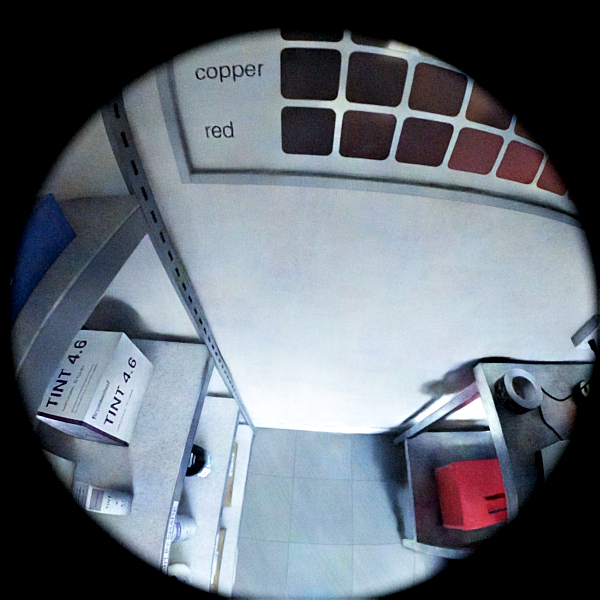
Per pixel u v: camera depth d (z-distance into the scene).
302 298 0.567
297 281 0.526
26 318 0.204
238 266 0.502
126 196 0.346
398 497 1.232
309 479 1.284
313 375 0.882
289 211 0.403
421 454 1.190
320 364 0.814
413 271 0.487
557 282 0.475
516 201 0.333
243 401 1.142
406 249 0.448
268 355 0.786
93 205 0.333
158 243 0.385
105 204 0.333
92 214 0.317
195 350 0.671
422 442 1.226
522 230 0.393
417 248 0.444
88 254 0.262
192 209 0.407
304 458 1.349
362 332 0.659
